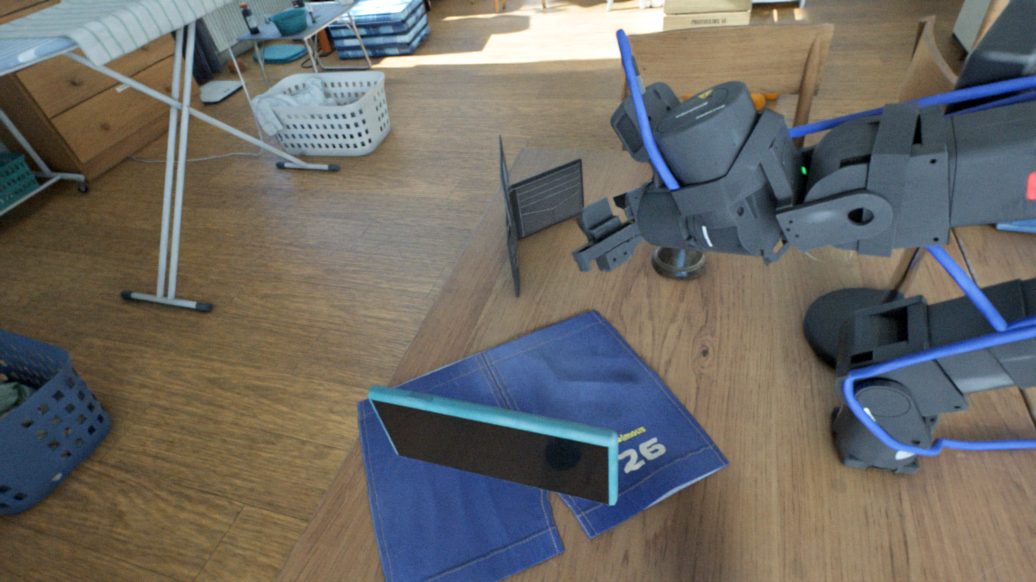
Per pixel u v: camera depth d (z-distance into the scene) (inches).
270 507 52.67
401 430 13.62
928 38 37.38
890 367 14.54
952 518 16.85
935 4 121.85
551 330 24.57
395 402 12.78
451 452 13.62
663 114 16.24
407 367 24.22
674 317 24.34
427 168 97.63
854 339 16.31
